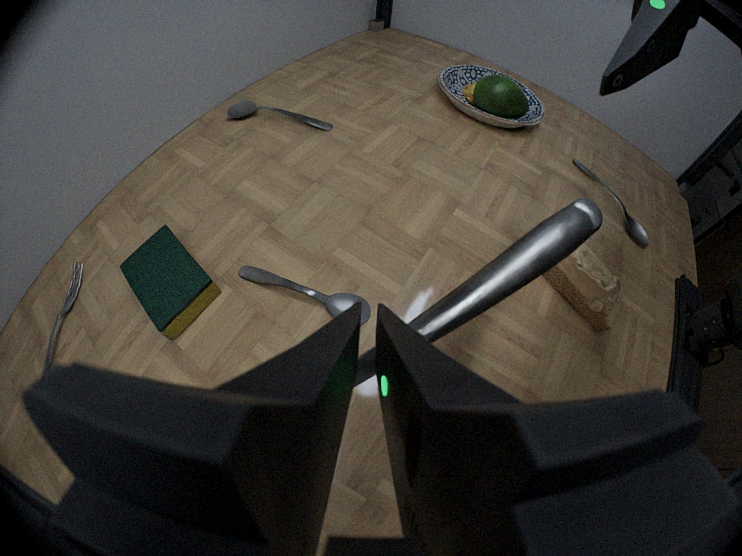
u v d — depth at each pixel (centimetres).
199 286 23.9
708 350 24.0
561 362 26.9
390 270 29.8
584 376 26.4
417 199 34.3
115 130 27.4
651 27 5.1
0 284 18.7
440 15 52.7
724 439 42.3
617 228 36.5
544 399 25.1
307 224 31.4
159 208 30.9
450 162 37.9
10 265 19.7
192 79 33.6
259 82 44.5
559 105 51.1
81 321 23.3
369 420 23.4
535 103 44.6
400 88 45.8
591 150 44.9
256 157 35.5
